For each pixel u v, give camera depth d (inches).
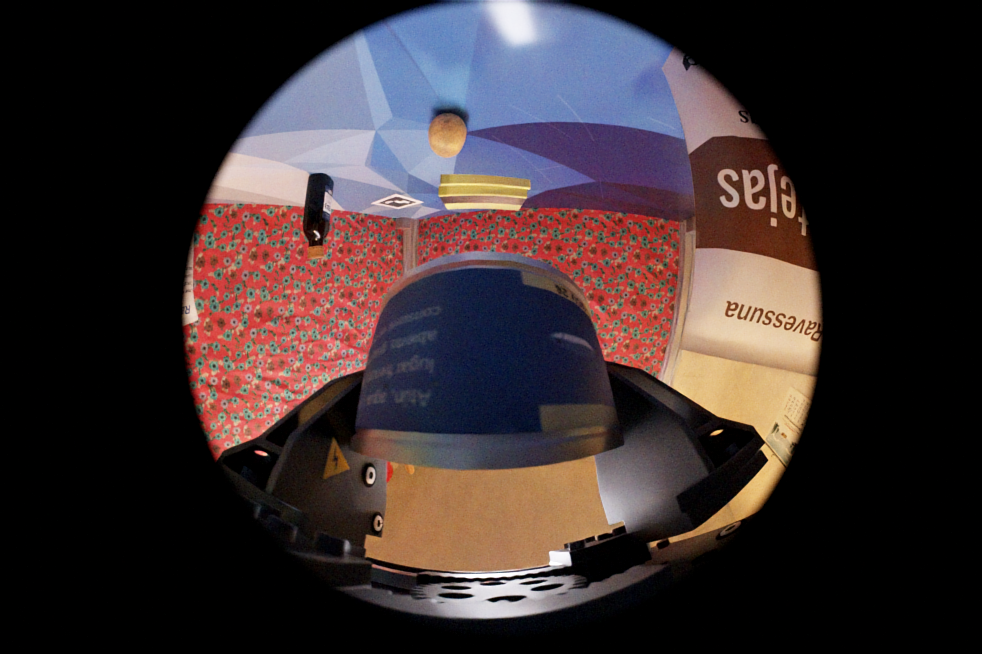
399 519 33.24
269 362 11.15
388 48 2.17
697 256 3.41
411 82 3.80
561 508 39.83
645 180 10.03
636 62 2.34
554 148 8.75
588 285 21.26
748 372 33.74
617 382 1.97
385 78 3.30
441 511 38.19
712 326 3.31
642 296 19.39
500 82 4.27
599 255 20.19
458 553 27.39
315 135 4.80
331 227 16.05
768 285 2.02
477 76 3.95
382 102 4.43
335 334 18.46
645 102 3.83
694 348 3.79
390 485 42.81
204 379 5.05
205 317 5.44
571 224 20.47
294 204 11.23
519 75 3.90
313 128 4.31
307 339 15.18
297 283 13.65
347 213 17.43
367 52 2.06
